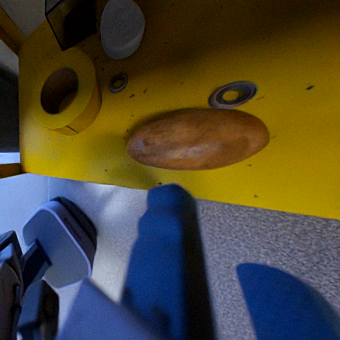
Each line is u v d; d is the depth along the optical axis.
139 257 0.052
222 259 0.433
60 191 0.862
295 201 0.108
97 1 0.201
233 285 0.421
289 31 0.106
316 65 0.100
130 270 0.051
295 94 0.105
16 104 0.473
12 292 0.135
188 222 0.053
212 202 0.440
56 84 0.206
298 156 0.106
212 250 0.446
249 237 0.396
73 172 0.246
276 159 0.112
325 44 0.097
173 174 0.156
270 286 0.059
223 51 0.127
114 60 0.190
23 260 0.245
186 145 0.107
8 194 1.291
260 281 0.062
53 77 0.189
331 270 0.322
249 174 0.122
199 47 0.137
